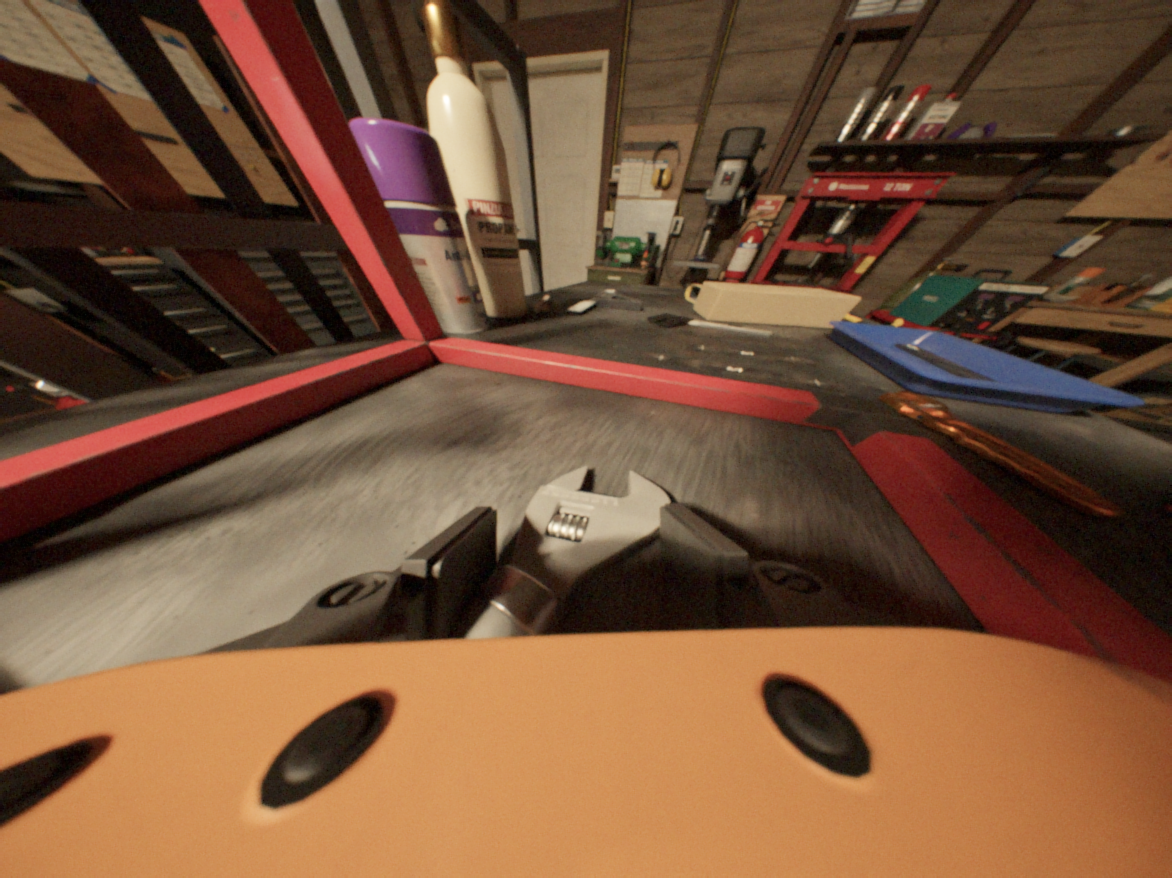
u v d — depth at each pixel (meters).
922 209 1.538
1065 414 0.220
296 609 0.081
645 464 0.143
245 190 0.211
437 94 0.223
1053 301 1.365
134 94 1.162
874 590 0.094
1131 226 1.379
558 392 0.206
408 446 0.145
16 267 1.113
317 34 0.207
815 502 0.127
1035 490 0.141
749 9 1.226
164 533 0.098
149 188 0.177
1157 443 0.188
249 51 0.109
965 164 1.379
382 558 0.095
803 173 1.563
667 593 0.090
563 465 0.139
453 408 0.179
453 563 0.058
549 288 2.631
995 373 0.271
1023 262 1.584
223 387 0.187
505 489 0.124
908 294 1.629
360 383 0.186
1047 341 1.569
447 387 0.204
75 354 0.181
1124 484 0.149
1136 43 1.051
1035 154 1.300
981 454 0.162
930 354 0.327
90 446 0.105
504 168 0.271
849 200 1.348
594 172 1.847
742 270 1.844
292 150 0.134
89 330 1.297
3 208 0.136
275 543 0.097
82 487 0.102
